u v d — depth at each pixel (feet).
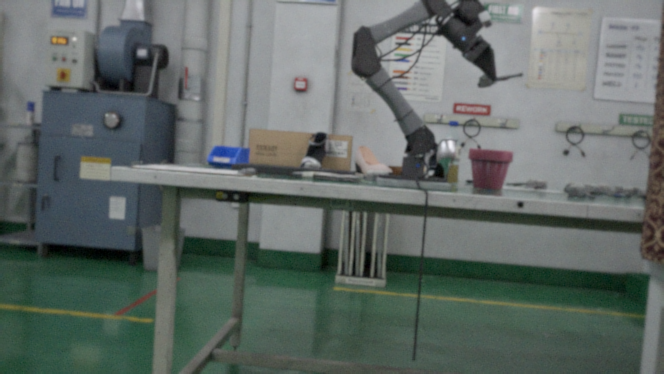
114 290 11.294
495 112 14.781
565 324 11.207
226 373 7.574
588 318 11.797
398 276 14.620
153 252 13.138
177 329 9.213
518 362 8.826
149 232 13.088
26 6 15.649
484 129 14.823
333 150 7.521
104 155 13.415
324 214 14.853
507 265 14.897
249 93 15.269
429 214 5.059
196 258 15.042
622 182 14.609
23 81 15.754
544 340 10.059
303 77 14.249
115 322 9.338
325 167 7.540
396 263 15.125
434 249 15.068
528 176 14.789
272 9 15.117
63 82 13.505
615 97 14.488
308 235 14.422
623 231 4.934
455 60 14.801
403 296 12.526
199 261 14.685
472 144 14.865
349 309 11.155
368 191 4.883
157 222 14.625
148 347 8.318
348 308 11.222
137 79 14.185
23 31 15.688
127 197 13.417
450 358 8.784
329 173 5.731
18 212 15.940
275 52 14.276
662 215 3.290
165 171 5.023
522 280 14.884
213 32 15.271
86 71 13.592
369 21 14.930
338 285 13.129
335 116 15.115
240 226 8.085
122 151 13.376
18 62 15.740
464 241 14.996
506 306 12.306
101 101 13.439
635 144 14.283
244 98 15.213
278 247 14.497
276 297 11.660
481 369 8.408
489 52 5.273
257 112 15.275
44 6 15.608
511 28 14.653
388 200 4.873
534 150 14.747
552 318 11.589
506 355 9.113
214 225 15.511
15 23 15.696
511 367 8.584
